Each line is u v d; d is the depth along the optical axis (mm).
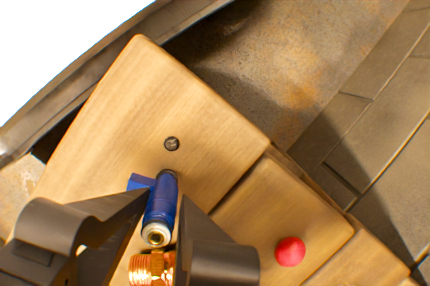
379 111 627
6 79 279
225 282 68
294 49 824
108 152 170
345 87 842
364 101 717
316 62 841
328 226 201
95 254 103
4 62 273
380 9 805
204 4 630
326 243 205
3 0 253
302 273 212
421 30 650
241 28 795
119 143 169
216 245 75
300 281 215
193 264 69
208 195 184
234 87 843
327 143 741
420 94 531
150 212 122
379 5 801
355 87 791
